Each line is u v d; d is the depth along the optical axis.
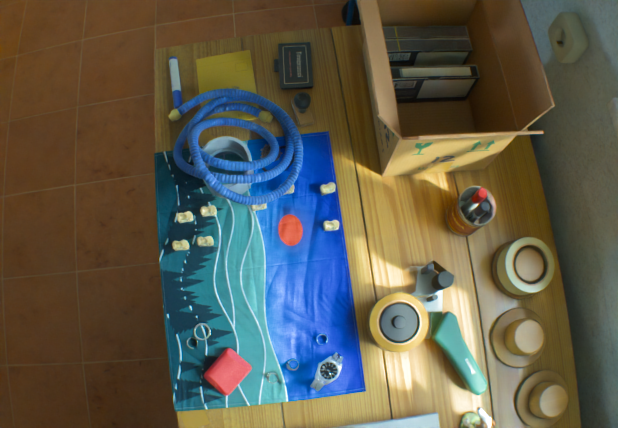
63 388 1.680
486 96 0.981
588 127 0.909
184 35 2.035
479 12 0.947
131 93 1.967
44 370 1.694
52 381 1.685
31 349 1.711
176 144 1.019
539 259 0.947
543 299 0.985
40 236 1.819
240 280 0.989
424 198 1.035
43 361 1.702
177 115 1.049
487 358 0.956
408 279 0.994
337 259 1.001
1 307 1.747
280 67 1.087
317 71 1.103
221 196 1.019
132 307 1.761
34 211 1.843
